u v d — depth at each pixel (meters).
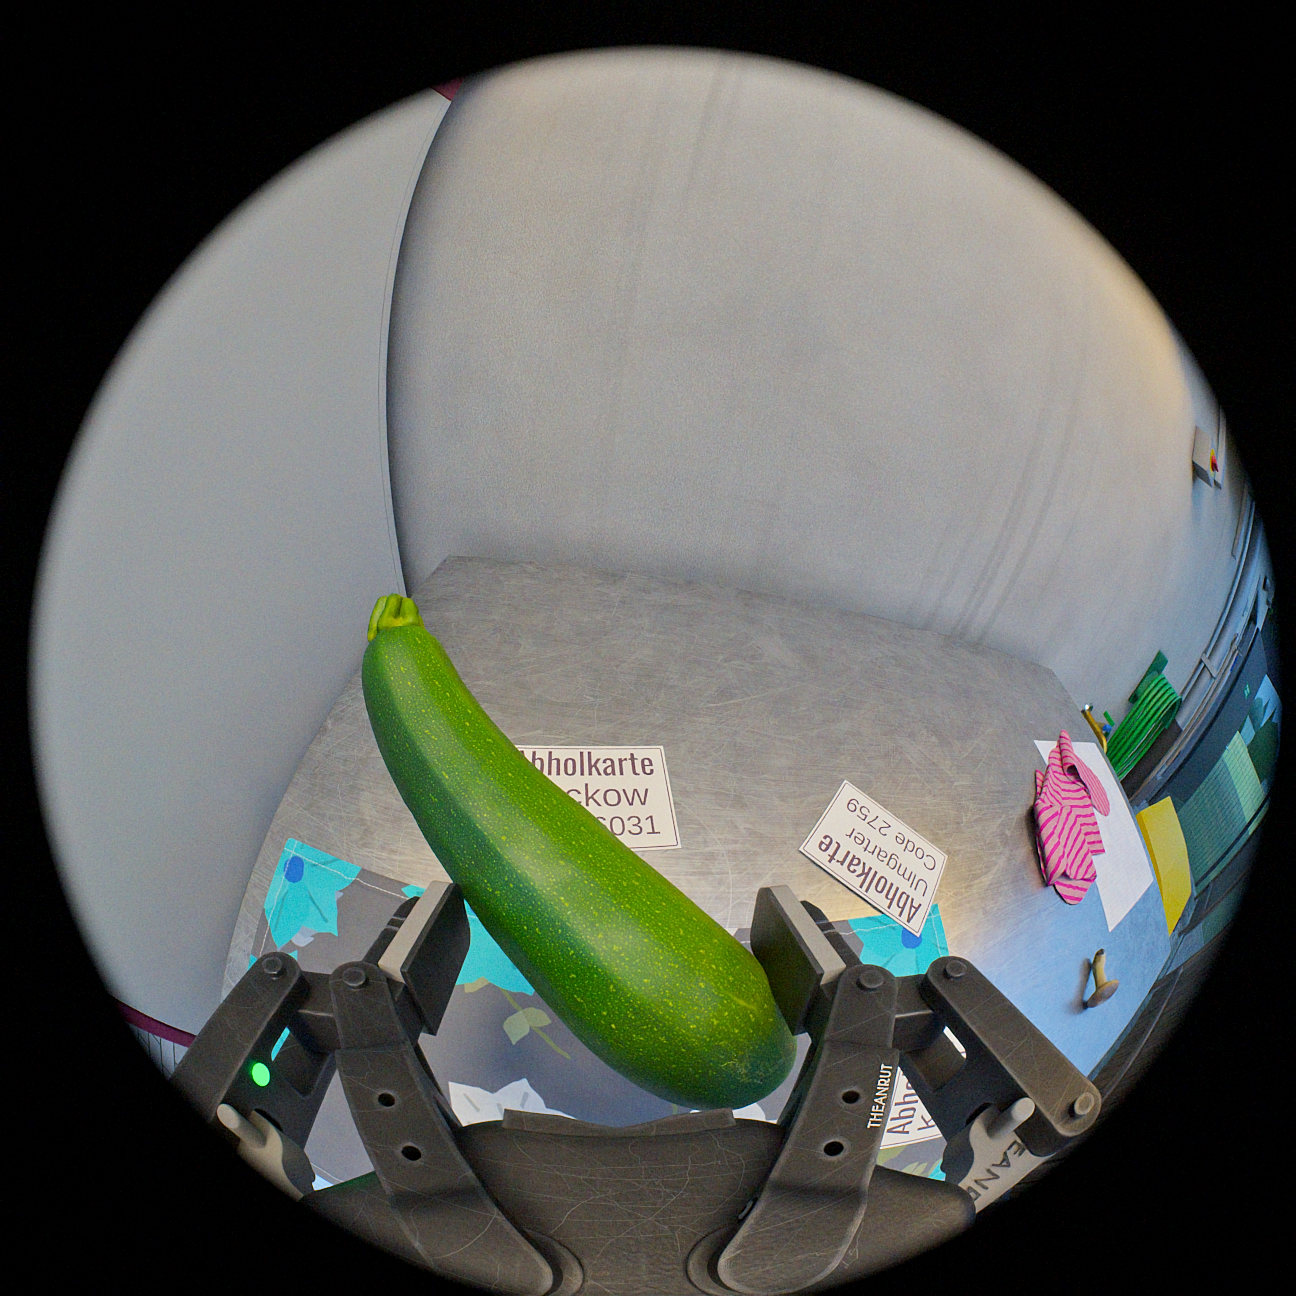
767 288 0.257
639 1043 0.066
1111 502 0.306
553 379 0.332
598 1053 0.071
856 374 0.308
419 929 0.066
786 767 0.279
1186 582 0.314
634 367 0.326
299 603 0.261
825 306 0.261
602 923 0.080
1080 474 0.302
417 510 0.421
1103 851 0.221
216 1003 0.086
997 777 0.296
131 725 0.080
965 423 0.316
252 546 0.186
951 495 0.382
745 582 0.489
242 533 0.171
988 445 0.326
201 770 0.148
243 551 0.177
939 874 0.219
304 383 0.175
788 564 0.469
